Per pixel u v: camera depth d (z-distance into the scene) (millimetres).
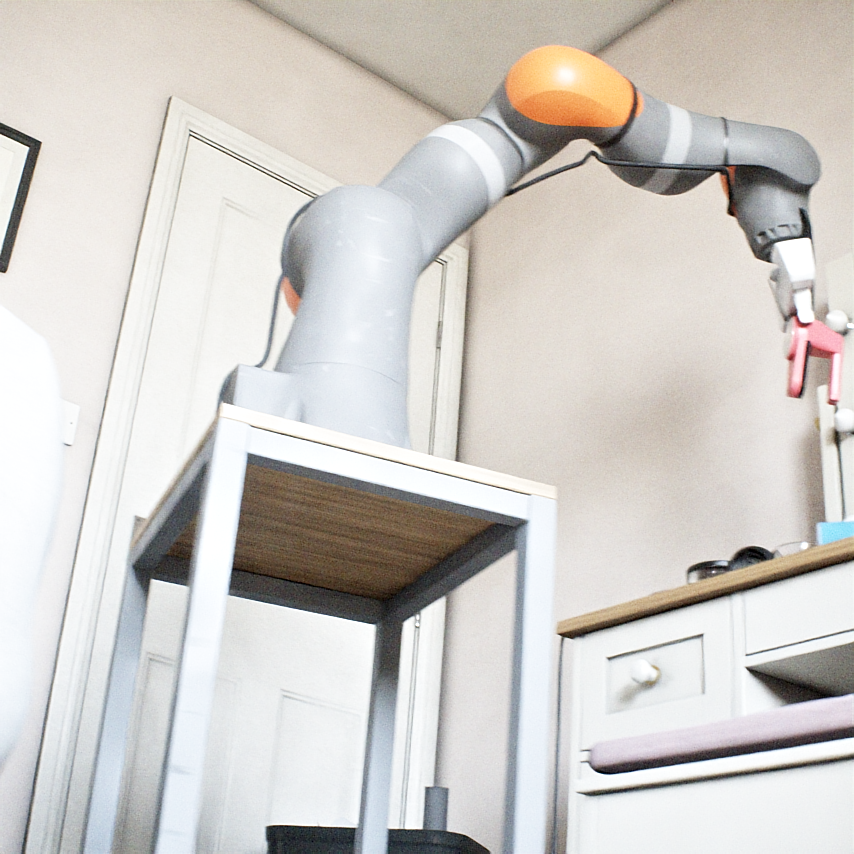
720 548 2376
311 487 1399
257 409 1475
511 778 1252
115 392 2570
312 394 1484
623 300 2837
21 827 2190
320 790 2612
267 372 1504
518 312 3136
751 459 2388
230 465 1245
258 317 2890
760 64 2729
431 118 3476
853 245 2356
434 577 1574
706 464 2475
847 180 2420
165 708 2449
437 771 2798
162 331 2708
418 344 3180
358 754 2701
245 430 1266
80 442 2503
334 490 1402
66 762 2269
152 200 2773
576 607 2629
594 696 1863
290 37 3225
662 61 3011
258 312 2894
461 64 3325
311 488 1402
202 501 1245
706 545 2406
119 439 2542
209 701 1148
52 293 2563
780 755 1174
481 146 1728
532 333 3063
